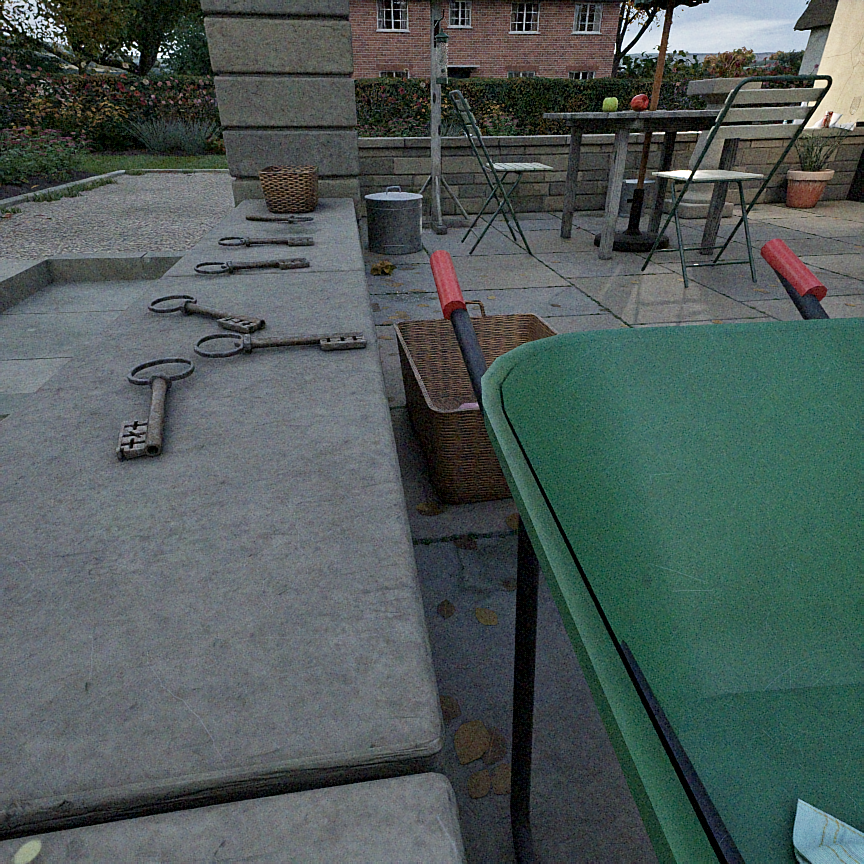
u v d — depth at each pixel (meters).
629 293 2.685
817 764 0.411
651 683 0.444
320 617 0.231
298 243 0.880
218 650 0.218
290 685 0.204
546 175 4.745
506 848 0.667
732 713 0.444
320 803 0.170
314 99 1.293
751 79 2.260
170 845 0.162
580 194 4.861
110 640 0.223
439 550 1.113
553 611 0.976
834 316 2.352
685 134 4.721
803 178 4.695
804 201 4.787
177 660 0.214
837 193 5.164
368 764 0.187
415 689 0.202
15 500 0.303
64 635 0.225
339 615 0.232
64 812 0.176
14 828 0.176
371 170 4.547
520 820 0.656
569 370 0.464
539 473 0.407
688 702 0.450
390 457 0.340
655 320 2.335
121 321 0.562
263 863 0.158
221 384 0.431
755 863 0.359
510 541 1.135
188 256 0.818
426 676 0.208
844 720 0.441
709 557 0.481
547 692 0.841
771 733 0.431
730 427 0.485
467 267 3.160
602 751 0.765
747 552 0.484
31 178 5.419
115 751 0.185
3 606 0.239
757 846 0.367
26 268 2.675
